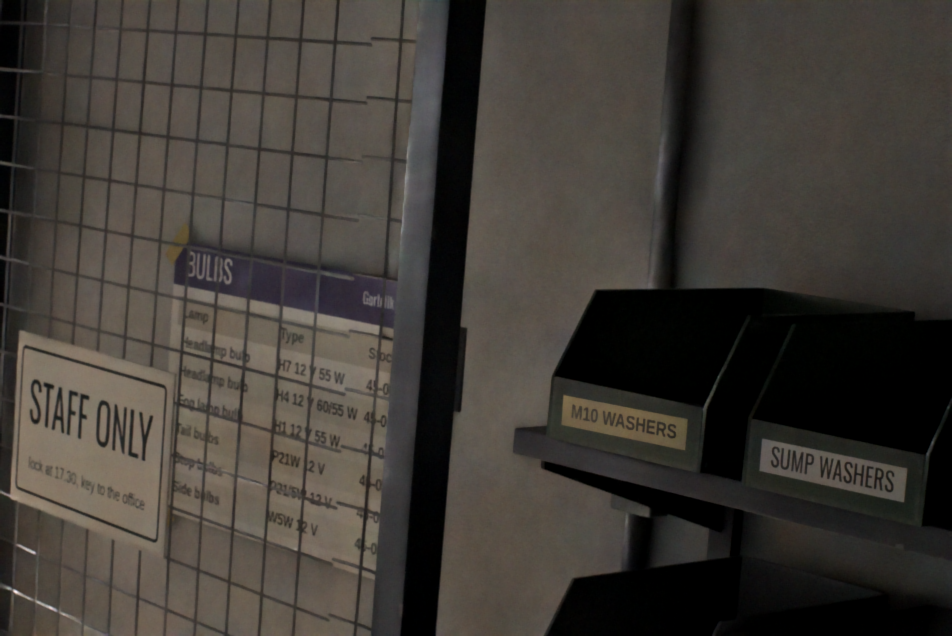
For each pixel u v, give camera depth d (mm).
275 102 2345
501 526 2113
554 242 2056
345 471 2260
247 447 2375
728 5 1902
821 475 1489
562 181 2048
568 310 2045
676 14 1913
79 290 2614
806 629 1613
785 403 1556
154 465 2169
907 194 1773
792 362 1555
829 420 1592
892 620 1682
